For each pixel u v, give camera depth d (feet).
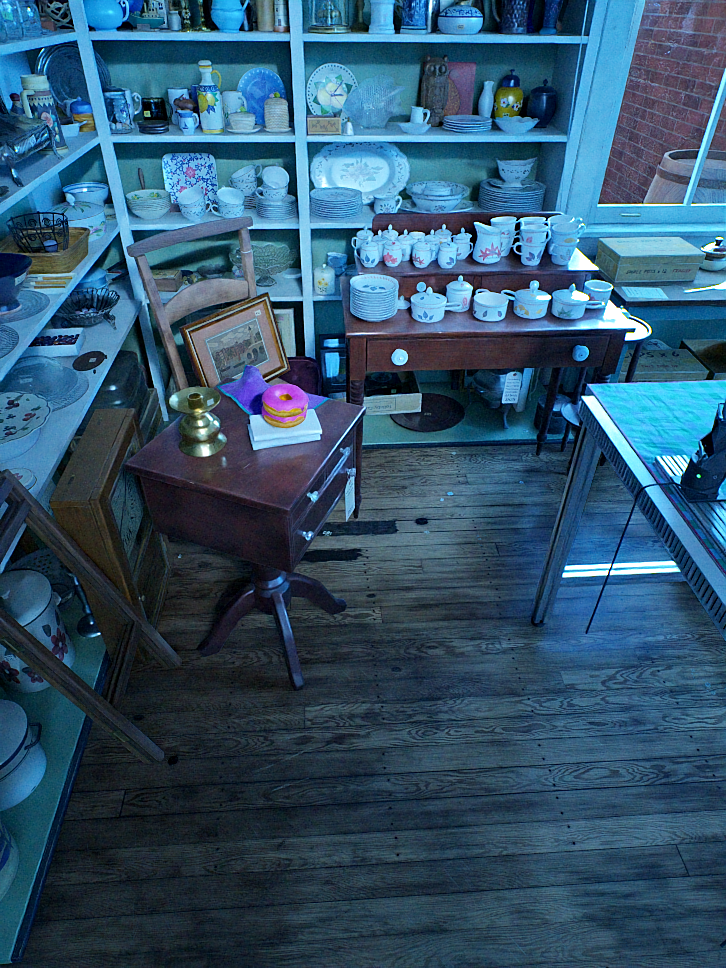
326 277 7.940
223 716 5.449
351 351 6.080
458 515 7.576
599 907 4.336
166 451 4.518
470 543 7.192
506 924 4.251
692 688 5.714
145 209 7.300
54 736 5.219
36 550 6.472
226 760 5.138
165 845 4.623
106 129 6.725
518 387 6.578
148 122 6.896
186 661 5.891
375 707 5.532
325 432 4.733
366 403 8.996
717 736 5.346
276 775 5.043
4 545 4.125
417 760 5.153
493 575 6.800
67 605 6.303
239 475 4.303
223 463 4.410
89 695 4.466
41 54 7.022
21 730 4.647
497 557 7.018
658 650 6.042
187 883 4.428
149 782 4.989
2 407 5.261
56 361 6.566
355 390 6.381
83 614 6.239
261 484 4.227
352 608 6.417
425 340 6.057
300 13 6.219
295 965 4.061
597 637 6.158
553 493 7.928
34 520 4.593
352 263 8.756
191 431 4.384
